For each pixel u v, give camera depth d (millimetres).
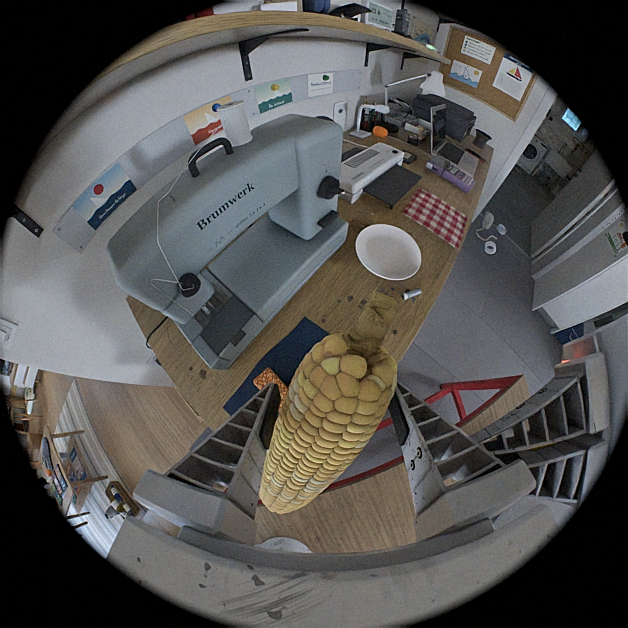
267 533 349
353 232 494
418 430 60
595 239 526
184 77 185
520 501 588
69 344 304
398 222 508
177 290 204
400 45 238
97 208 241
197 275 229
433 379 1062
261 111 399
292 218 342
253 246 393
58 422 815
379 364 74
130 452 867
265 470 96
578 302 735
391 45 286
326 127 207
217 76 233
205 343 328
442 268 460
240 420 76
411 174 553
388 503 382
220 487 852
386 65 483
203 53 158
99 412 940
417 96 682
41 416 772
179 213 155
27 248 117
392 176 543
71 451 644
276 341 405
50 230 159
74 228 212
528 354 1071
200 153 153
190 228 171
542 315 1150
